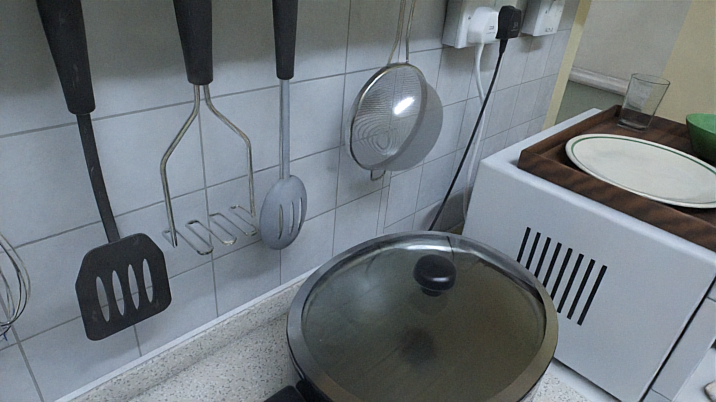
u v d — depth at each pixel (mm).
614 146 749
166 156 382
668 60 1838
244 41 466
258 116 517
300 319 431
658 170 689
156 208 473
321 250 702
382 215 782
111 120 405
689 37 1767
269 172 563
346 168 664
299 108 555
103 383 510
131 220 458
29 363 443
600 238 599
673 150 734
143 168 445
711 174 672
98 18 365
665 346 579
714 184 648
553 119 1194
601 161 698
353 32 565
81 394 496
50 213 401
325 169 633
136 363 534
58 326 449
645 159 722
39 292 422
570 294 654
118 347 510
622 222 575
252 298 635
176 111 445
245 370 596
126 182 439
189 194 494
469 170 863
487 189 703
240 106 495
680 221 548
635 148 747
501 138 991
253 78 492
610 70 2002
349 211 711
